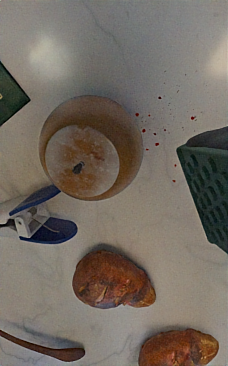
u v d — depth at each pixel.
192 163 0.064
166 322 0.360
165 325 0.362
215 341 0.339
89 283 0.294
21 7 0.251
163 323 0.361
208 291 0.334
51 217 0.322
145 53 0.250
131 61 0.254
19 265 0.359
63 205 0.318
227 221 0.060
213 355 0.332
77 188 0.231
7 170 0.312
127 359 0.393
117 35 0.248
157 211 0.305
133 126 0.229
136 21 0.243
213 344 0.335
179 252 0.320
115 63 0.257
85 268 0.299
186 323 0.356
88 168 0.223
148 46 0.248
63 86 0.270
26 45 0.262
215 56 0.244
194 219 0.302
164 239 0.317
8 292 0.378
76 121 0.212
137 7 0.239
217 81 0.251
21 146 0.299
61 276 0.356
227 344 0.359
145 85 0.260
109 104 0.225
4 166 0.310
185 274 0.330
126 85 0.262
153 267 0.332
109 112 0.219
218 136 0.061
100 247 0.332
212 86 0.253
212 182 0.060
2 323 0.400
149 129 0.274
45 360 0.416
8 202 0.313
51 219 0.319
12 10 0.253
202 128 0.267
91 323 0.378
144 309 0.357
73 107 0.219
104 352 0.394
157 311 0.356
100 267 0.295
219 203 0.061
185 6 0.234
